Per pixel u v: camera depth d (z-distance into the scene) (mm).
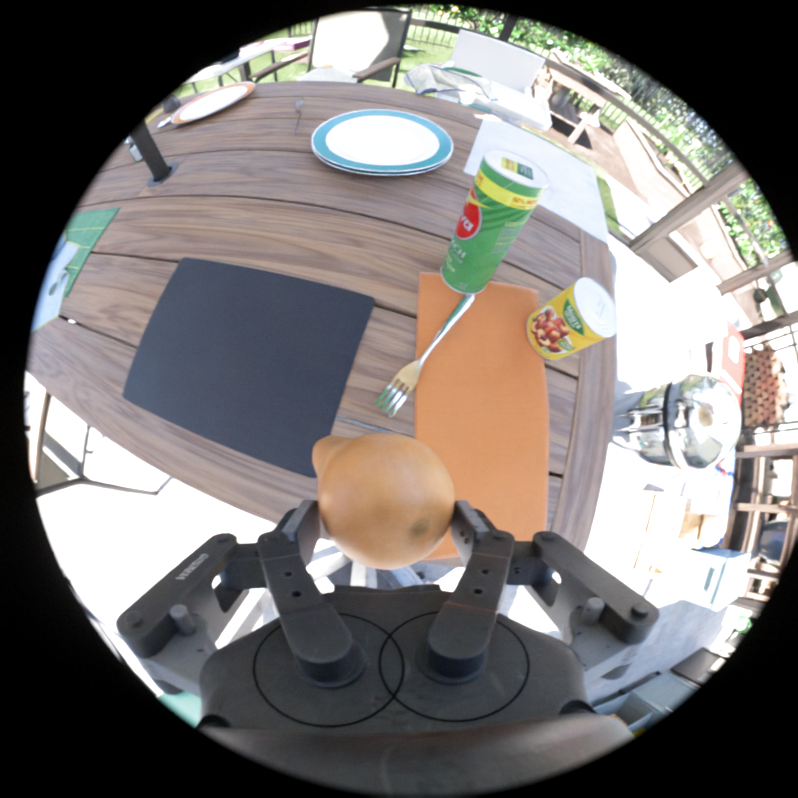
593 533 1153
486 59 520
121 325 249
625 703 899
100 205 243
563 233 422
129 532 726
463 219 250
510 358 348
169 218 283
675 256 1397
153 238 273
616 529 1181
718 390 555
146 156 216
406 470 108
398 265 341
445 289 345
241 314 291
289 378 293
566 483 341
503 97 502
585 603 58
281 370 292
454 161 401
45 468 297
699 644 1275
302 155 346
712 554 1101
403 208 359
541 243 400
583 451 353
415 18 460
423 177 379
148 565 723
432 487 111
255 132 338
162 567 744
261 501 268
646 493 1192
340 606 57
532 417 342
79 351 222
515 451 331
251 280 299
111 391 235
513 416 337
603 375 381
